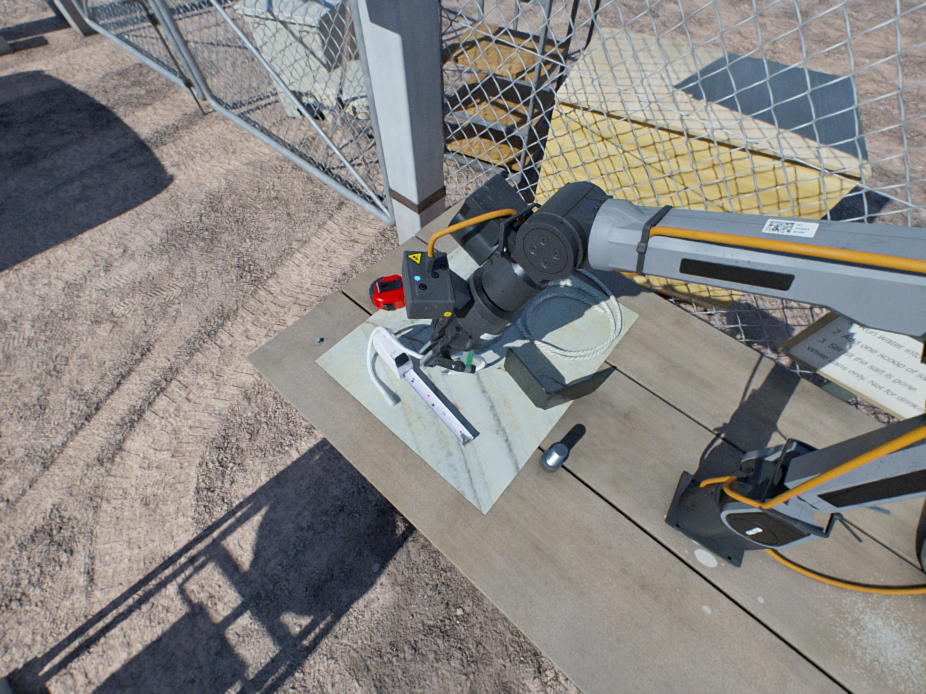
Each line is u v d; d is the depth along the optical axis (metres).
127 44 2.404
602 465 0.536
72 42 2.611
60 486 1.144
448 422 0.548
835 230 0.210
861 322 0.207
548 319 0.663
